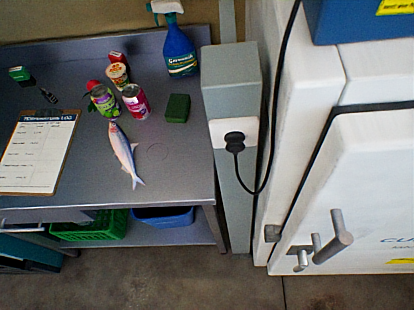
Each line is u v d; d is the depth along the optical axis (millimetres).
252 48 453
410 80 303
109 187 845
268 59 464
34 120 998
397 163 333
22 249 1345
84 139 939
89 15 1007
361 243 702
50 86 1075
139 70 1057
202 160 850
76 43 1052
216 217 1000
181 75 998
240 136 507
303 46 333
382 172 354
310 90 316
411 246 734
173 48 905
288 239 690
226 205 886
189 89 985
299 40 339
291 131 386
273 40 402
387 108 328
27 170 903
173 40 882
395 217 518
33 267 1413
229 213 956
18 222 990
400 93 321
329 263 977
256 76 426
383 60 310
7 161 929
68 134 950
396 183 384
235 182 733
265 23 474
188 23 1036
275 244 955
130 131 932
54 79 1090
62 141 940
